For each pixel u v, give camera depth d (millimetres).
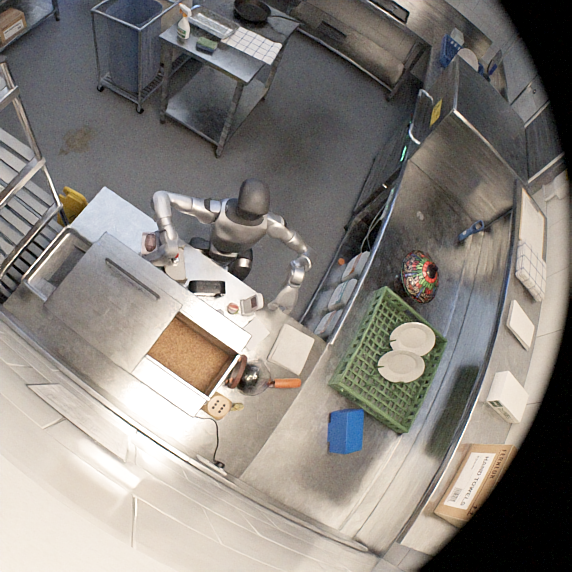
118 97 3025
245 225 1436
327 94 3112
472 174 1514
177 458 1042
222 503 717
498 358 840
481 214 1625
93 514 293
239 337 1248
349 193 2758
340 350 1484
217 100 2819
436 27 2426
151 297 1280
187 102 2805
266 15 2200
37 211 1582
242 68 2008
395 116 3075
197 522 460
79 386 1166
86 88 3060
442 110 1502
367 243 2434
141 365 1216
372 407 1299
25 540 180
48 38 3300
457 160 1545
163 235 1408
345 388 1334
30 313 1536
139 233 1659
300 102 3058
